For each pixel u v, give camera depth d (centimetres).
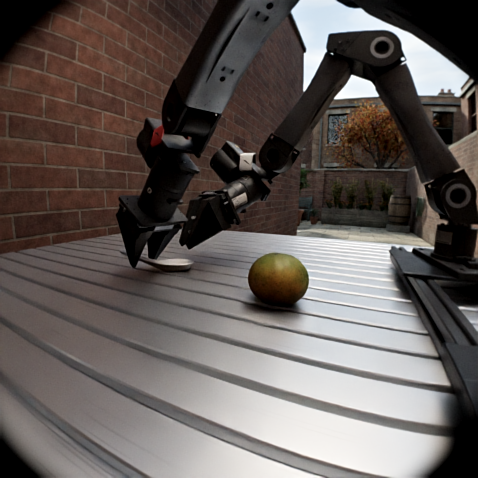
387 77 38.7
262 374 20.6
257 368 21.3
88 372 20.9
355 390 18.5
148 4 95.6
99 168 88.4
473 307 32.2
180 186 39.9
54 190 74.8
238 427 15.4
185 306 33.9
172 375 20.2
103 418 15.5
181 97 30.8
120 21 85.6
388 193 859.1
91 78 80.2
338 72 41.8
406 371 20.3
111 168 93.0
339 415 17.2
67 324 27.3
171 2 107.3
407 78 37.4
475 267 34.4
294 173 354.8
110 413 16.0
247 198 52.7
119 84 90.8
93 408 16.2
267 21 23.9
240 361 22.2
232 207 48.8
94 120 84.0
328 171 999.5
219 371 21.0
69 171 78.5
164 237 46.9
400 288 40.4
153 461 12.9
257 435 14.9
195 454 13.5
